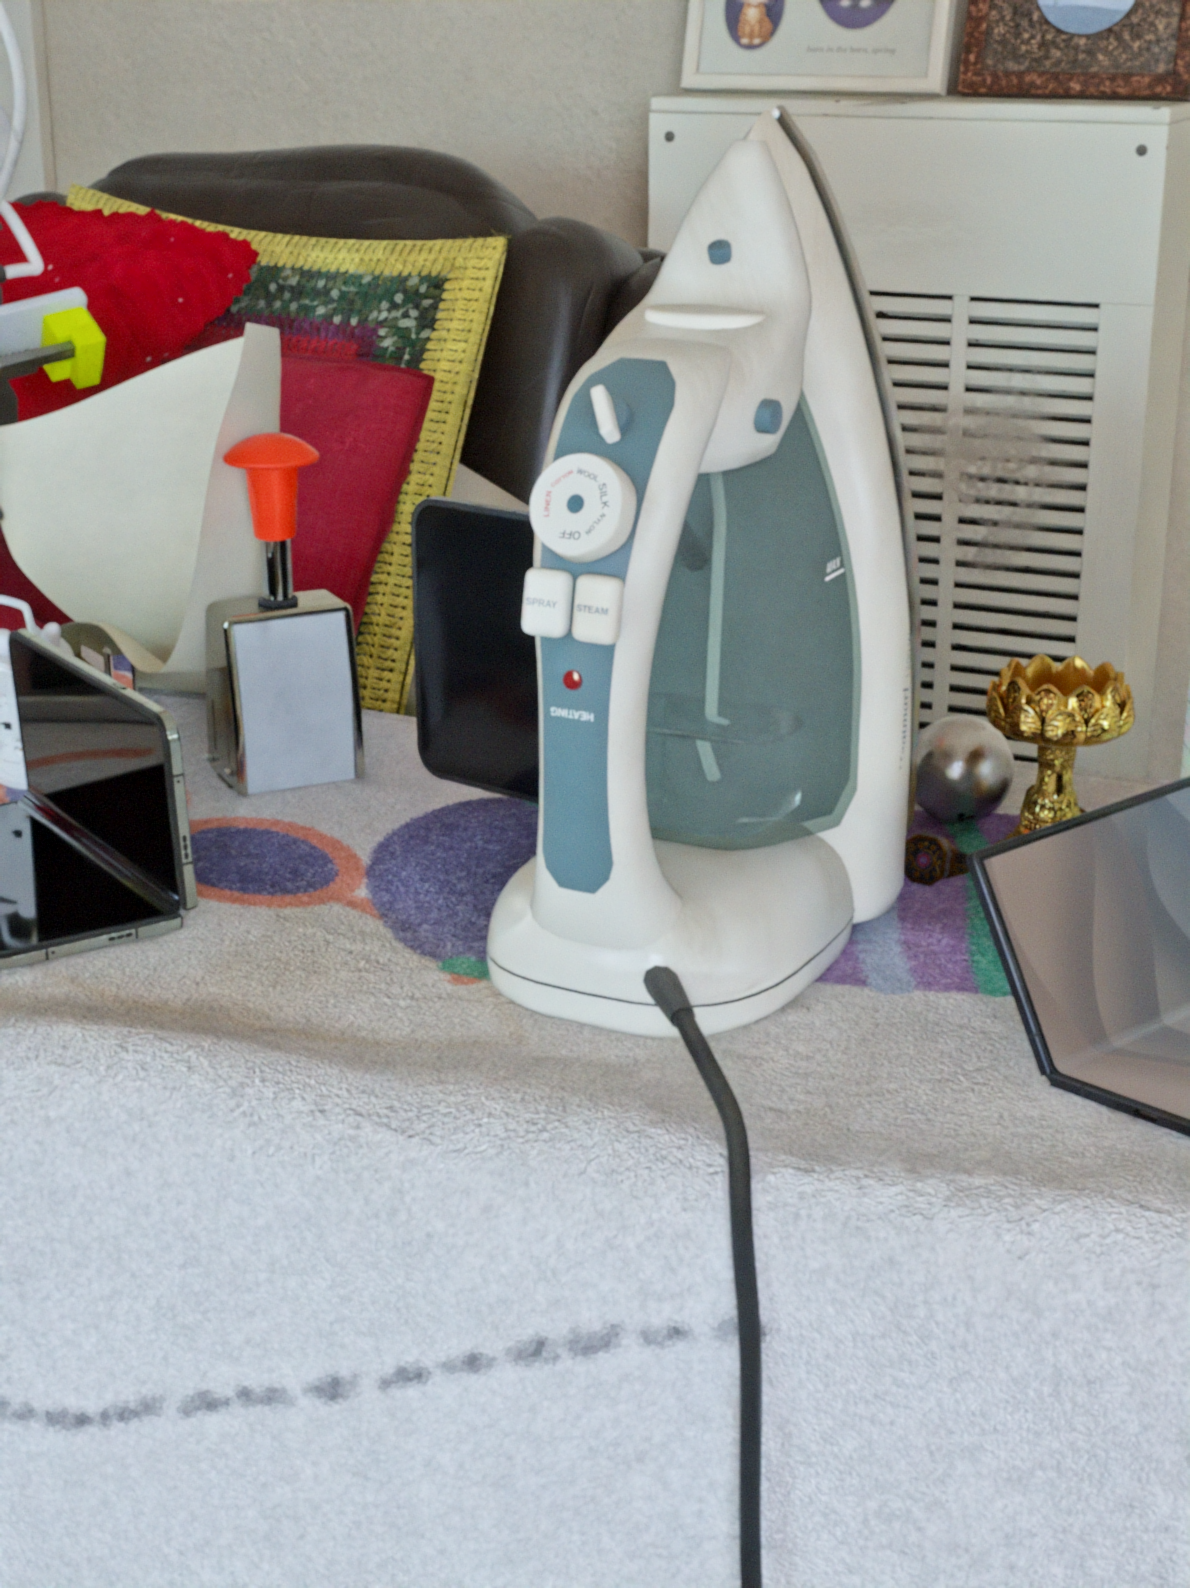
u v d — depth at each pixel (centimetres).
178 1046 70.1
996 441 176.4
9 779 95.2
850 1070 70.7
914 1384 63.3
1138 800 74.8
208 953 79.2
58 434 98.1
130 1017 72.9
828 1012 74.7
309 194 163.3
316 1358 68.7
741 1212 63.0
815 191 75.1
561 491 67.4
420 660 95.1
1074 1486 63.4
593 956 72.4
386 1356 67.8
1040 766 85.4
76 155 218.1
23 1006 74.1
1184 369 181.7
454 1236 65.5
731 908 73.0
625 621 67.9
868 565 75.9
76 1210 69.8
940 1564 65.2
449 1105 67.2
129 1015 73.4
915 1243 62.4
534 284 157.1
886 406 76.8
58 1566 74.8
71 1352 71.7
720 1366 64.5
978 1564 65.0
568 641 68.5
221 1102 68.1
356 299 145.8
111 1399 71.8
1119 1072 69.5
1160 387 175.0
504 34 196.5
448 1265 65.8
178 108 211.9
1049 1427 62.8
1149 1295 61.0
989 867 70.2
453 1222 65.5
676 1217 63.8
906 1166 64.3
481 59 198.1
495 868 86.7
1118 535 174.8
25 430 98.0
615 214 197.4
